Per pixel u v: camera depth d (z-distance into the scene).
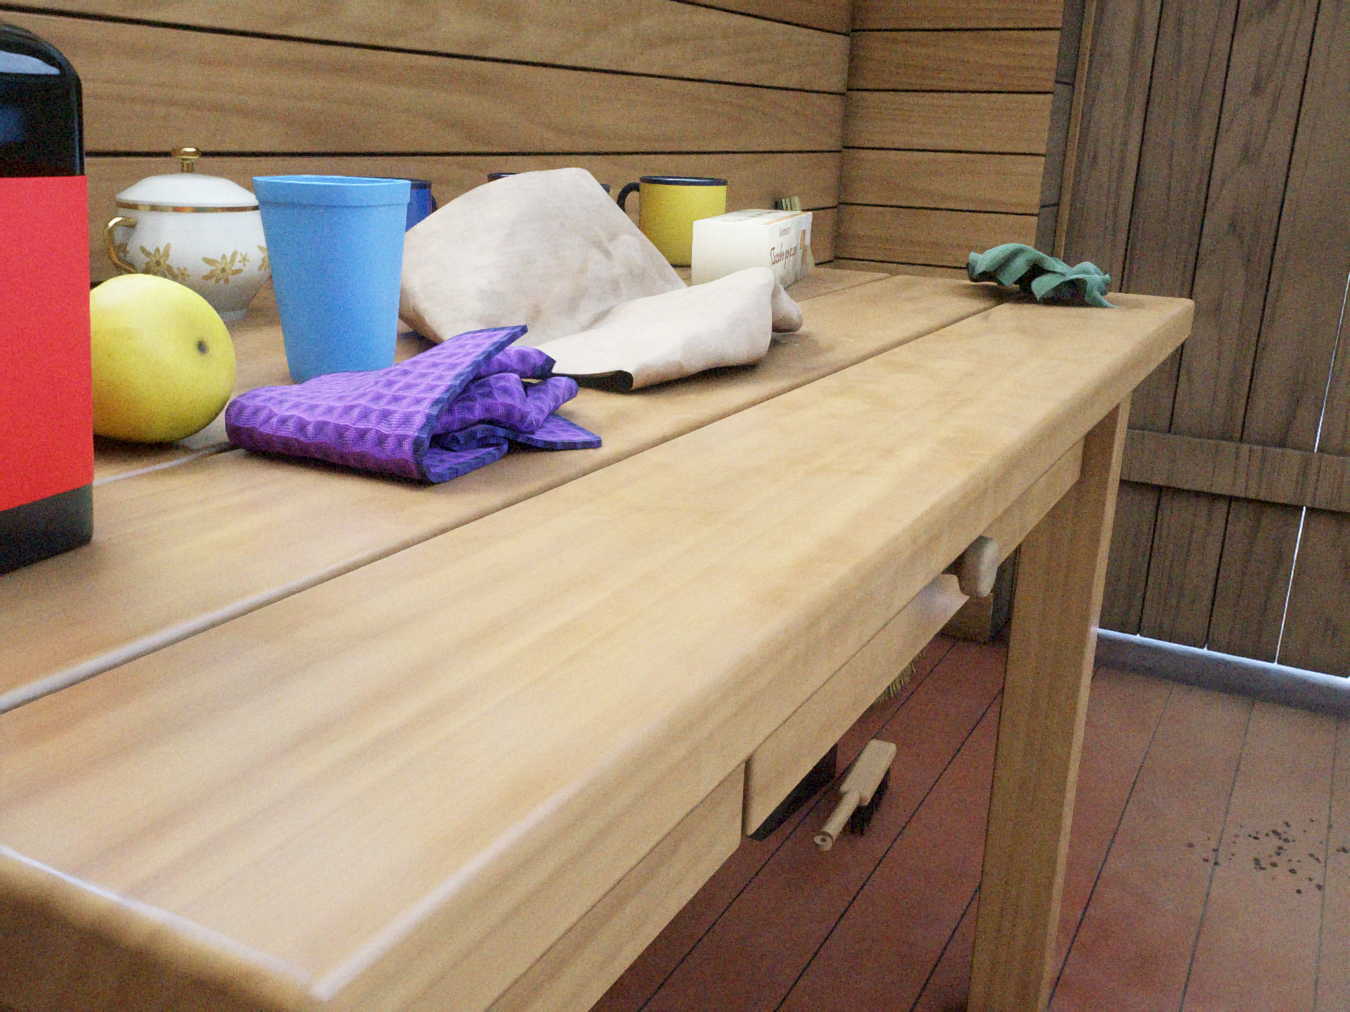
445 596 0.367
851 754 1.852
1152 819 1.710
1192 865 1.607
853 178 2.182
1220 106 2.048
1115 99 2.115
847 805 1.580
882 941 1.431
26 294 0.354
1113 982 1.380
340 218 0.591
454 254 0.744
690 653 0.334
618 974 0.437
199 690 0.303
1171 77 2.069
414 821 0.250
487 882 0.238
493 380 0.530
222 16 0.997
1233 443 2.138
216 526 0.421
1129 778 1.816
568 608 0.362
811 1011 1.315
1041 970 1.235
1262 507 2.158
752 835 1.630
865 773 1.665
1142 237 2.145
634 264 0.839
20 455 0.365
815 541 0.428
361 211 0.593
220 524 0.424
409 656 0.326
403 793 0.261
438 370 0.497
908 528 0.452
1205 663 2.235
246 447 0.511
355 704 0.299
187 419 0.500
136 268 0.785
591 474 0.499
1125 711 2.026
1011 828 1.214
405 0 1.173
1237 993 1.372
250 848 0.240
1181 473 2.186
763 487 0.490
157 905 0.222
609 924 0.424
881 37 2.104
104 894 0.226
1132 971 1.399
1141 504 2.249
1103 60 2.109
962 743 1.899
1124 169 2.133
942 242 2.136
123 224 0.773
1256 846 1.656
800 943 1.422
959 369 0.748
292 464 0.498
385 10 1.152
